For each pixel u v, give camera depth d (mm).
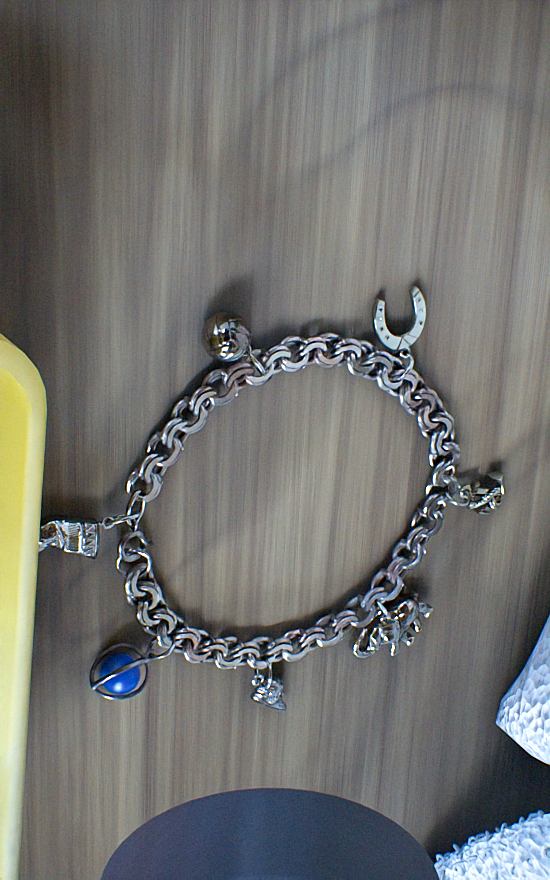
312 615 354
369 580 357
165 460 318
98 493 319
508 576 375
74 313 301
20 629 260
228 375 315
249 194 306
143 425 317
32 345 300
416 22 306
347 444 340
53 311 299
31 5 274
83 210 293
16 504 253
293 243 314
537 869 368
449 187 324
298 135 305
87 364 306
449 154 321
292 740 367
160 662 342
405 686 375
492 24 313
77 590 326
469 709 387
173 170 297
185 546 333
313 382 330
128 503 319
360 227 319
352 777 380
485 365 347
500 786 402
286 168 307
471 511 362
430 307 334
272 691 353
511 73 320
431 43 309
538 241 339
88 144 288
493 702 389
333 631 354
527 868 370
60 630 328
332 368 330
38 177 287
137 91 288
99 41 282
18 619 260
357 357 327
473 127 321
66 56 280
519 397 354
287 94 301
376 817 50
